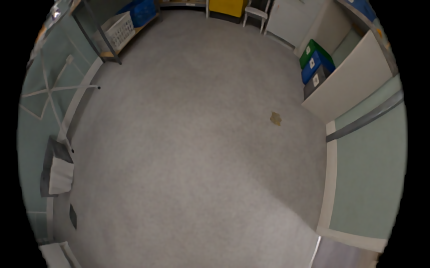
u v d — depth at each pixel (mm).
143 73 892
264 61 981
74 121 745
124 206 598
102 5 512
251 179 688
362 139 365
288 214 625
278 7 712
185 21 1169
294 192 666
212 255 554
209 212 630
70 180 530
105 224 537
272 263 527
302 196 657
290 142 763
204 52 970
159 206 623
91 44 658
